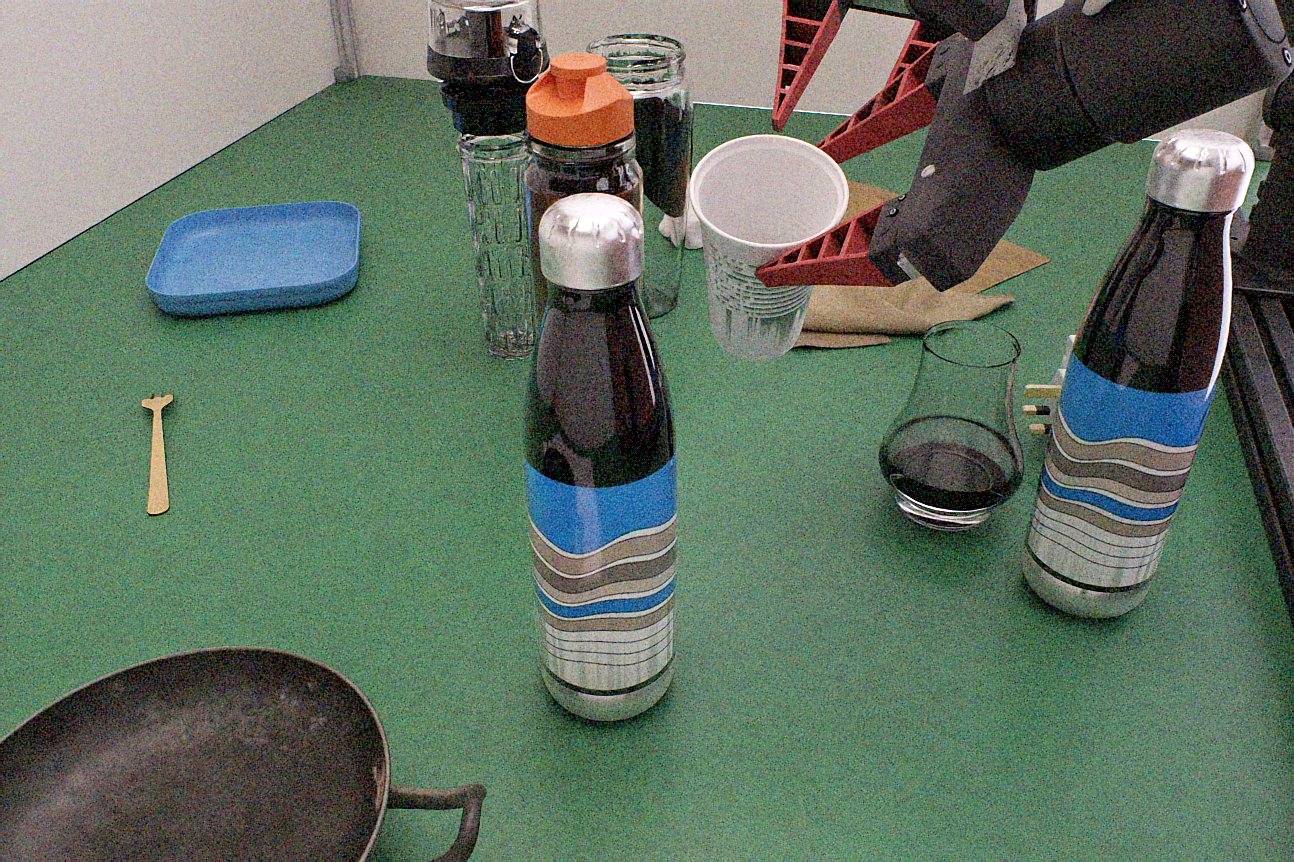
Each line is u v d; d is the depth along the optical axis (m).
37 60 0.963
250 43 1.247
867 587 0.631
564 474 0.458
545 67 0.726
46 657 0.589
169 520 0.685
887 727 0.546
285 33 1.309
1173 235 0.491
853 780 0.520
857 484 0.711
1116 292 0.514
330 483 0.715
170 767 0.505
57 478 0.722
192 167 1.253
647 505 0.472
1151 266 0.499
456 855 0.432
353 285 0.931
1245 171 0.471
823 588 0.630
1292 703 0.558
